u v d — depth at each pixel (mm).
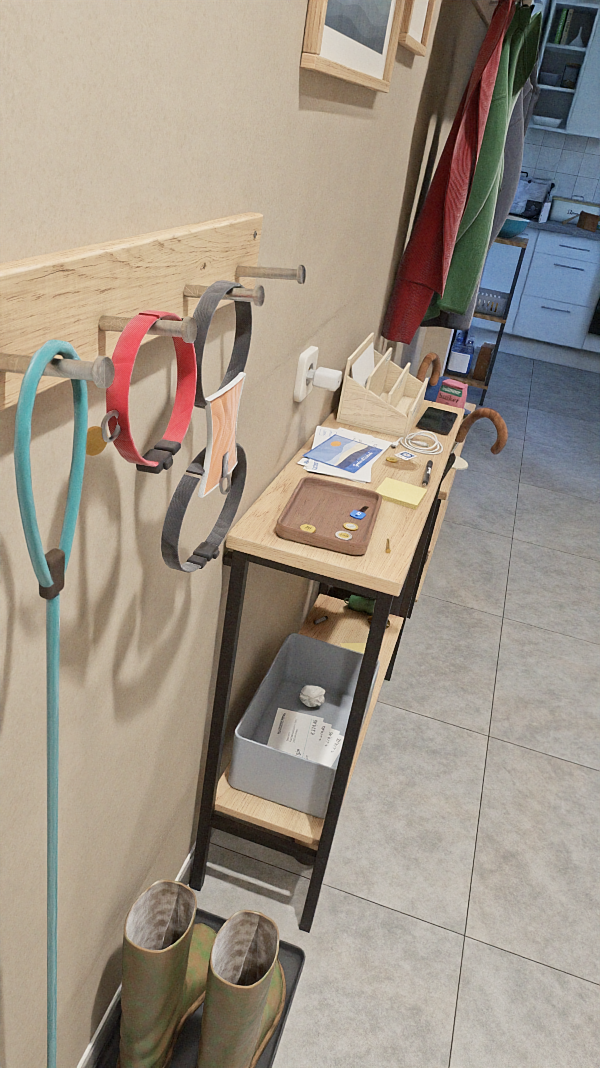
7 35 457
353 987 1416
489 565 2882
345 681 1755
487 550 2984
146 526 865
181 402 691
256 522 1205
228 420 801
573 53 5264
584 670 2387
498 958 1508
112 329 608
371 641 1176
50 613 575
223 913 1505
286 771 1434
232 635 1248
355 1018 1368
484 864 1697
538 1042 1378
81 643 782
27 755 733
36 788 771
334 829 1361
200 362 706
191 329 592
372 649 1181
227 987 1007
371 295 1811
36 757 752
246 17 763
